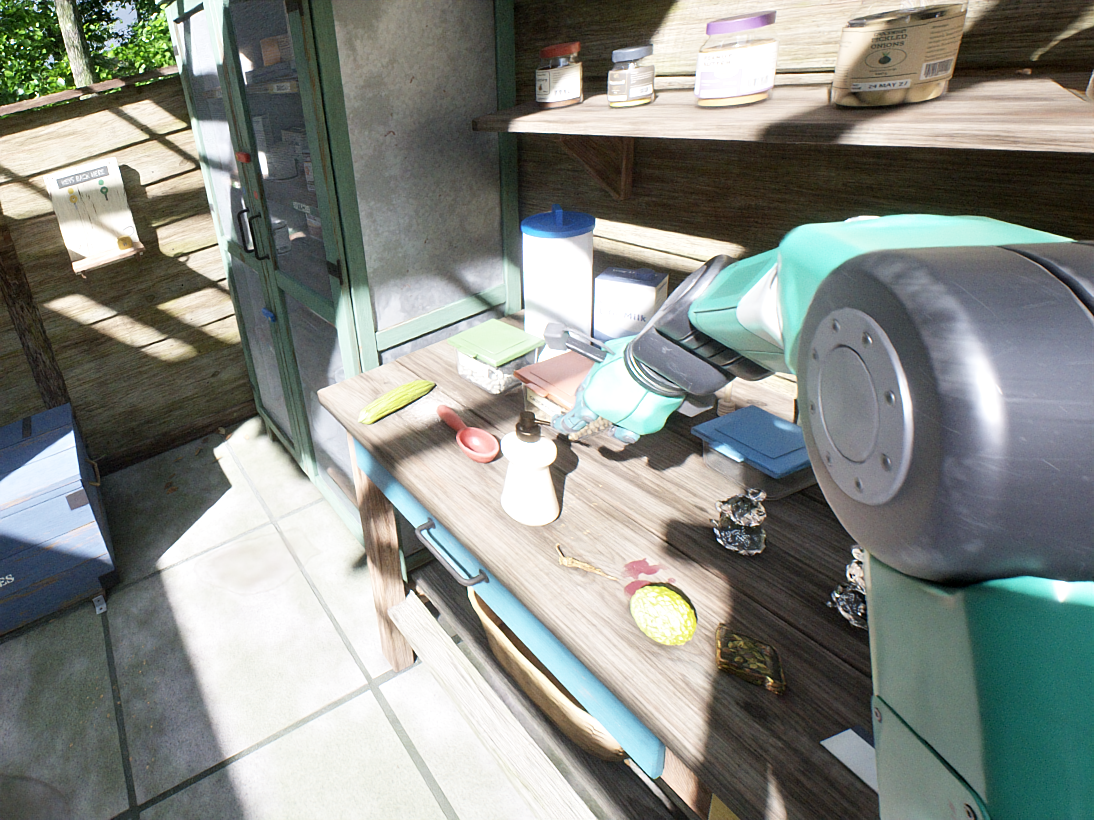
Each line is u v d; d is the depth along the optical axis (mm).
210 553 1950
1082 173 605
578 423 569
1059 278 141
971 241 201
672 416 905
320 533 1924
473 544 800
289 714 1421
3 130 2005
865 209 780
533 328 1087
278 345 1815
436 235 1283
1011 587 138
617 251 1155
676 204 1014
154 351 2428
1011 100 548
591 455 890
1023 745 135
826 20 756
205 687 1530
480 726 1106
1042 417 128
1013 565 137
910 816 169
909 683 169
